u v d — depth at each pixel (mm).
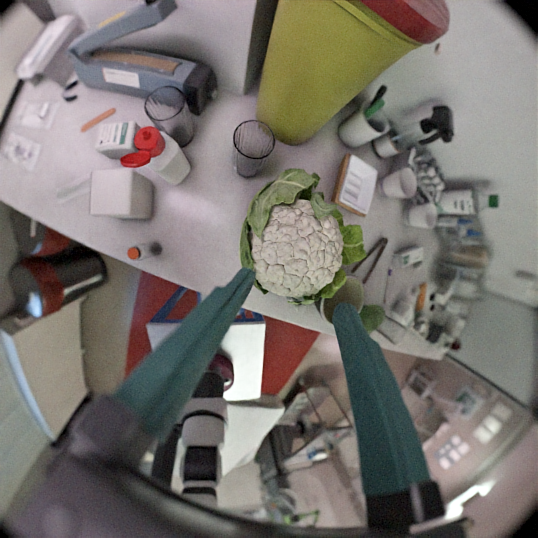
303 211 202
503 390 328
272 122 243
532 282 234
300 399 1670
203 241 322
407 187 311
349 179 318
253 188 312
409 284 472
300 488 1836
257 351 506
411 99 191
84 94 175
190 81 179
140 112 226
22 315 541
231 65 184
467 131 160
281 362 1731
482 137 142
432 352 688
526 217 161
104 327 1267
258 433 1008
